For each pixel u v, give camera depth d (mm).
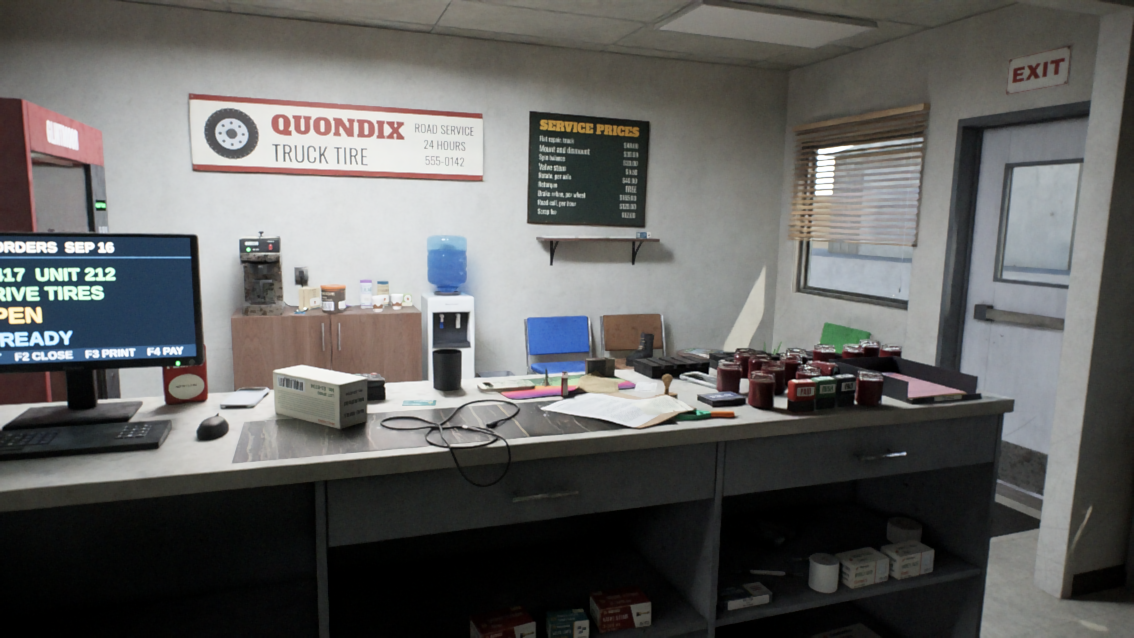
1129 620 2778
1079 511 2886
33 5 4005
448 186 4918
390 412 1764
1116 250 2743
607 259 5393
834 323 5288
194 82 4321
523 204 5114
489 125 4953
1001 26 3954
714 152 5569
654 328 5473
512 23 4477
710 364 2377
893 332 4754
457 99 4856
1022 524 3642
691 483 1729
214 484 1346
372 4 4131
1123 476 2948
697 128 5490
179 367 1794
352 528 1466
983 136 4247
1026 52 3822
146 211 4332
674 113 5408
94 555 1800
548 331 5194
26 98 4054
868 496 2545
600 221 5315
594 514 2265
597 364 2190
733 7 3925
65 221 2544
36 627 1728
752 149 5678
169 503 1842
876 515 2492
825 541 2280
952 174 4283
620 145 5284
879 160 4788
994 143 4181
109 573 1818
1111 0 2551
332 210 4687
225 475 1350
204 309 4515
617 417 1724
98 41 4130
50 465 1357
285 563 1962
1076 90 3581
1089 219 2768
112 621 1760
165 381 1781
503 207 5068
